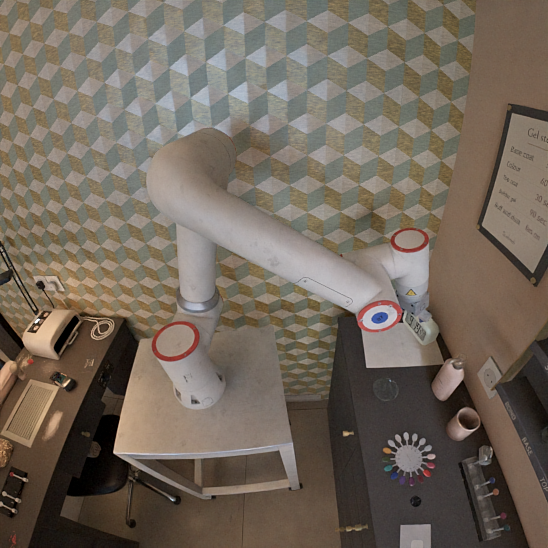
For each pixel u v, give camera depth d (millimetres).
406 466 496
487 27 453
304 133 666
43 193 683
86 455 626
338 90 606
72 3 391
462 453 502
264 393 664
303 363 1240
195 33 502
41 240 784
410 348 791
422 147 694
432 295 905
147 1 436
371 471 496
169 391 649
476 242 647
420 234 525
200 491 854
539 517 290
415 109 634
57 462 485
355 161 715
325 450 1217
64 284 910
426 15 492
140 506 880
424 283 554
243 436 562
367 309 432
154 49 510
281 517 926
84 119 580
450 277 785
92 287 924
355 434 627
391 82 595
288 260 386
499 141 517
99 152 640
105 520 770
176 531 814
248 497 1001
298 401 1461
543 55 330
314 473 1114
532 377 410
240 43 528
